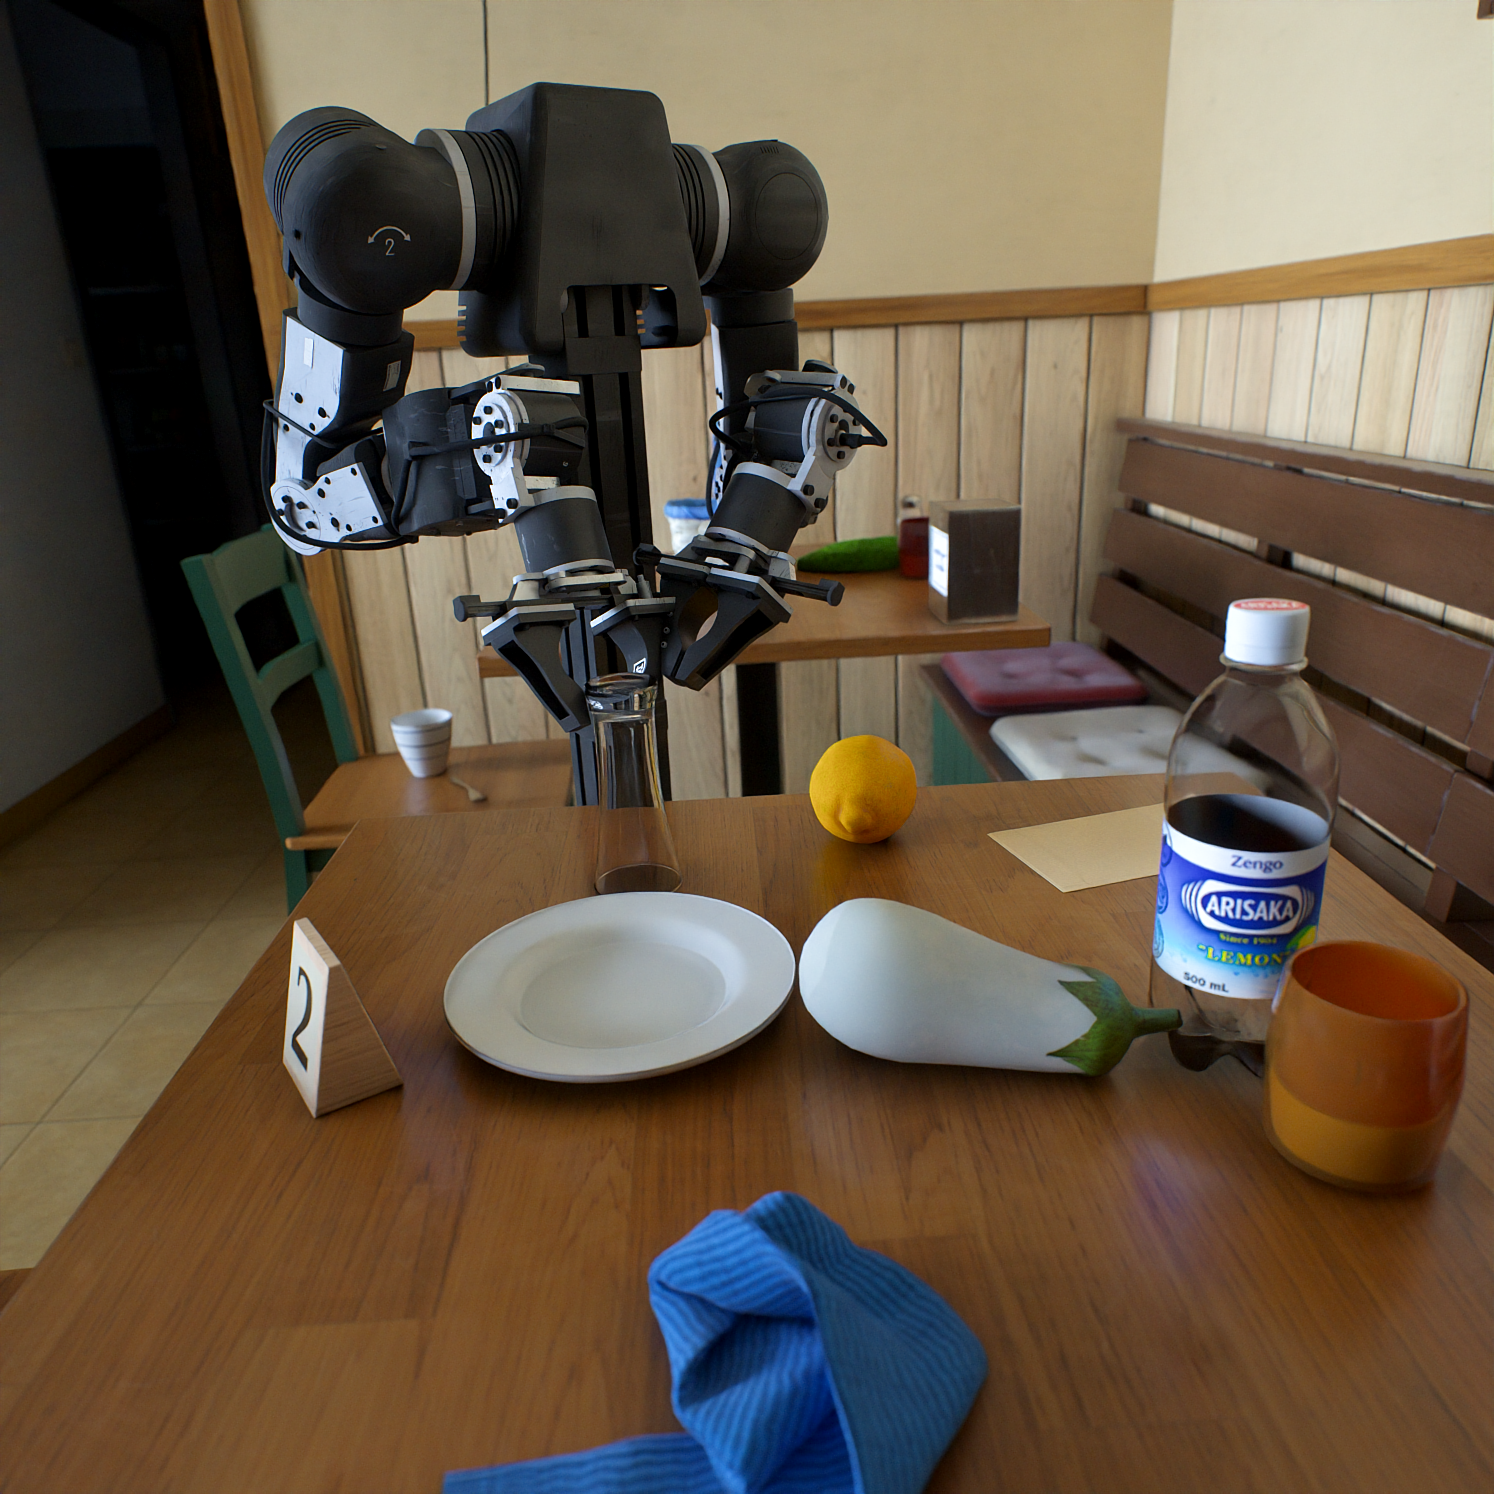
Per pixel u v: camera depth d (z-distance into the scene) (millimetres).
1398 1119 444
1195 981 529
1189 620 1904
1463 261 1256
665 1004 617
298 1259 460
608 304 822
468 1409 391
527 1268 450
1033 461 2252
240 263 4526
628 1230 466
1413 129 1358
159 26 3945
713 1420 360
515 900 755
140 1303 443
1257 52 1716
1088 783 900
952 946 537
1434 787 1254
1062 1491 353
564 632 923
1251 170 1753
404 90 2003
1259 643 485
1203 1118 515
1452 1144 491
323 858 1638
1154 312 2159
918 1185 483
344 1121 543
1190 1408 378
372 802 1726
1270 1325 407
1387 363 1434
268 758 1572
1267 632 482
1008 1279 433
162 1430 389
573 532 723
